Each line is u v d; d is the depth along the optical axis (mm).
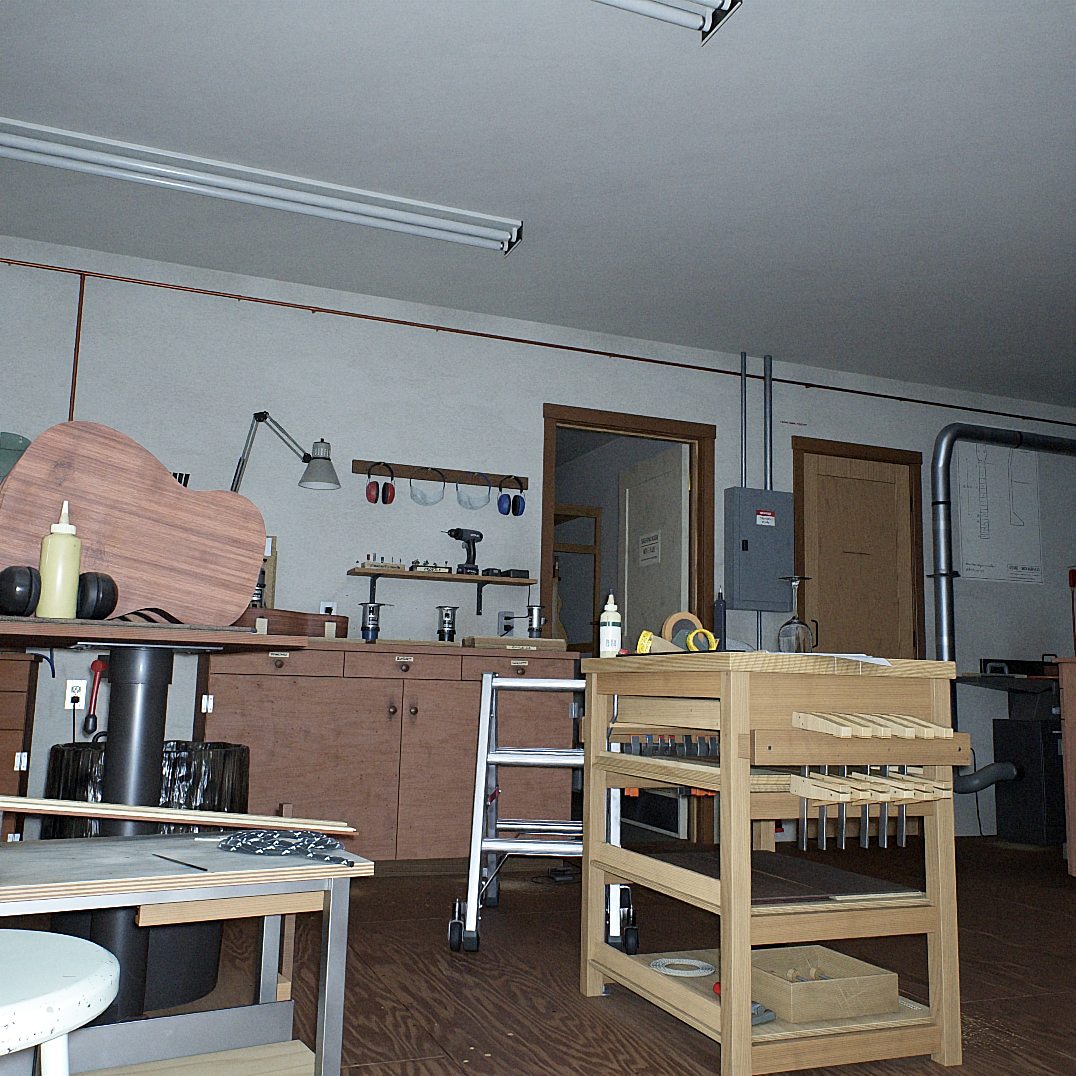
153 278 4531
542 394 5145
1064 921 3566
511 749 3404
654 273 4544
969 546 6020
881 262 4375
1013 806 5641
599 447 7773
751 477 5535
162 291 4538
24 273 4344
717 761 2493
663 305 4914
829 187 3745
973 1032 2340
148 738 2208
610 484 7548
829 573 5664
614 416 5256
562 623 8172
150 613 2281
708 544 5371
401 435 4855
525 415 5098
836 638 5630
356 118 3369
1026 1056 2193
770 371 5580
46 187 3901
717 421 5498
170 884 1421
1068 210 3881
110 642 2106
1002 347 5386
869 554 5777
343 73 3125
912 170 3613
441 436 4927
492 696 3260
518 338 5133
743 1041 1958
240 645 2100
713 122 3340
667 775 2261
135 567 2123
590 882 2564
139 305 4496
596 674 2636
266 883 1532
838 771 2261
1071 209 3873
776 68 3047
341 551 4689
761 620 5452
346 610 4665
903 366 5727
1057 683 5656
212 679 3838
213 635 1972
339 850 1672
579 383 5227
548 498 5073
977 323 5053
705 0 2653
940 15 2799
